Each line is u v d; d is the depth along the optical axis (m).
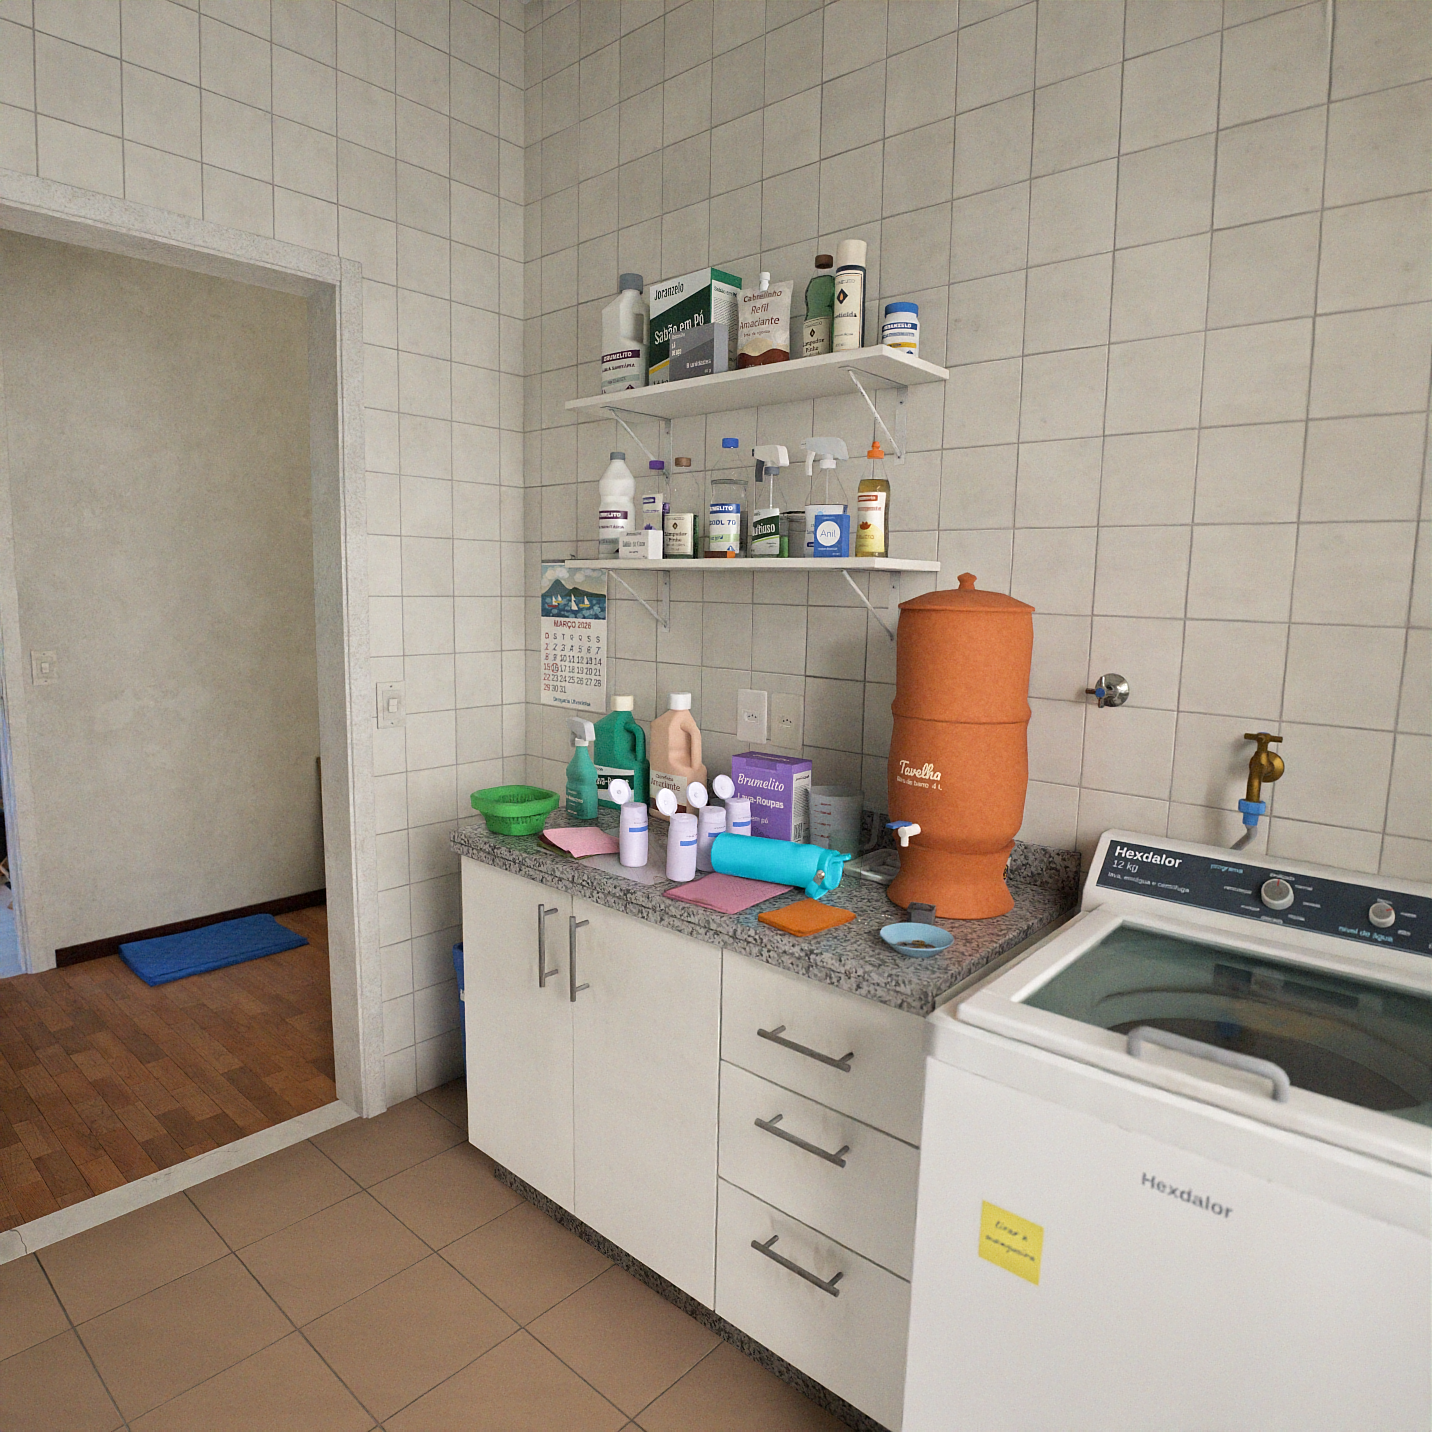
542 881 1.825
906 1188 1.351
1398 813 1.342
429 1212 2.083
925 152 1.743
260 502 3.720
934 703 1.496
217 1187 2.141
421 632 2.437
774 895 1.619
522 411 2.601
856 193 1.849
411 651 2.421
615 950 1.738
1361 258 1.310
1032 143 1.610
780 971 1.475
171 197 1.888
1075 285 1.584
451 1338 1.725
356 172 2.174
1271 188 1.376
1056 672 1.669
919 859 1.553
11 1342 1.661
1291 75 1.342
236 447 3.628
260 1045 2.820
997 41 1.631
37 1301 1.765
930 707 1.498
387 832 2.424
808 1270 1.491
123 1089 2.544
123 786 3.448
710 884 1.653
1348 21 1.288
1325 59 1.312
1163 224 1.482
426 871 2.521
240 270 2.067
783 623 2.067
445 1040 2.621
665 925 1.604
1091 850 1.654
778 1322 1.545
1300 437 1.384
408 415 2.345
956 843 1.511
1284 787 1.441
